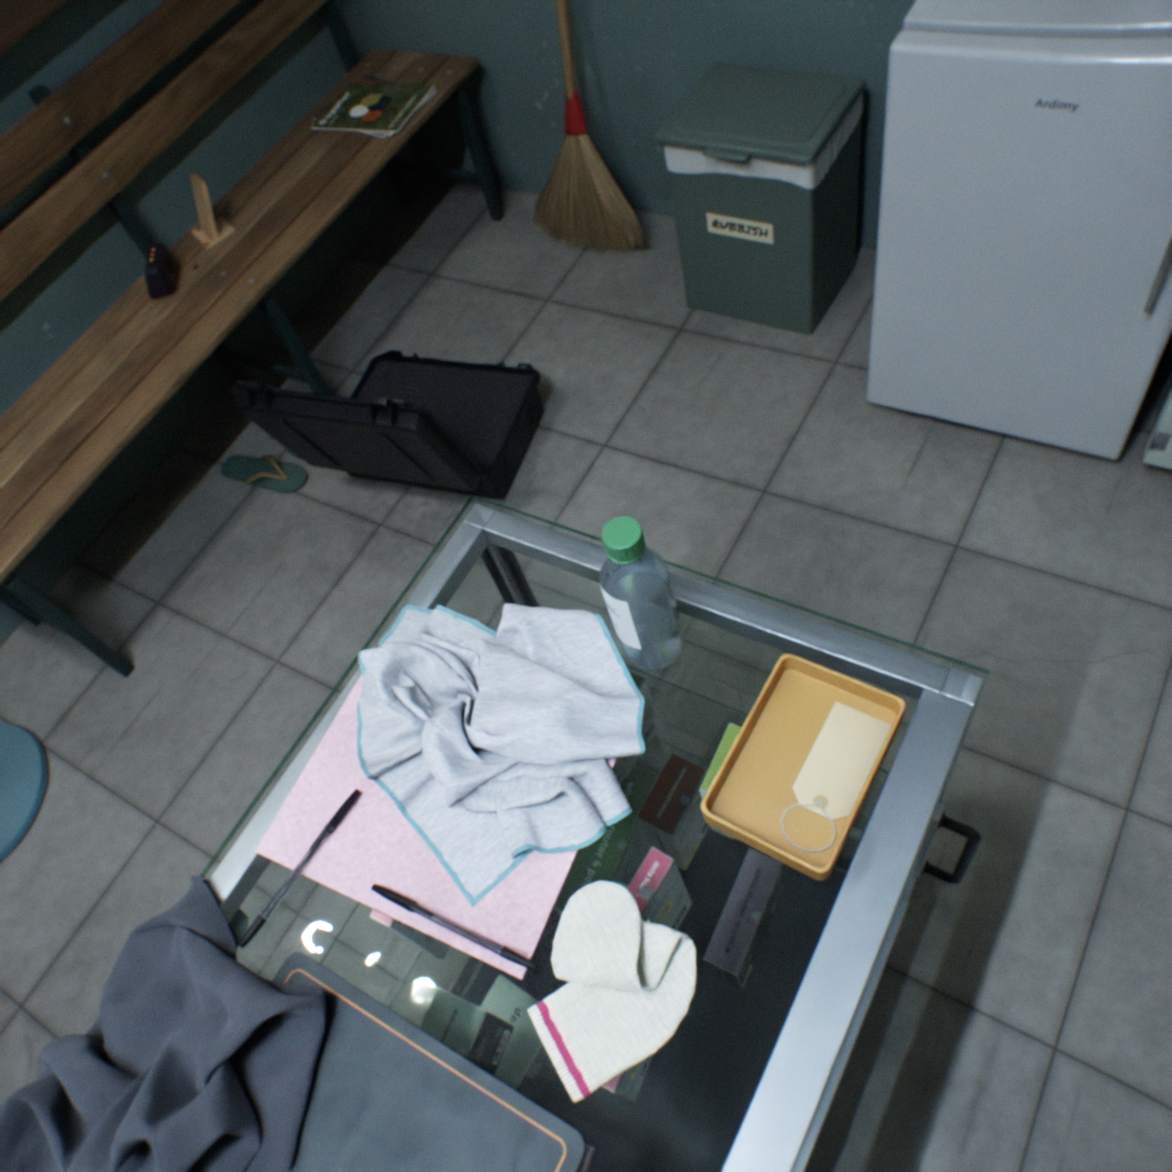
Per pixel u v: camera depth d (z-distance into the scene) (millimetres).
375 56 2523
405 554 2125
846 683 725
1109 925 1416
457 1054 655
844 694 735
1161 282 1418
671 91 2254
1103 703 1598
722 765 703
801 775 706
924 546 1839
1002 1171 1286
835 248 2129
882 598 1798
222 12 2125
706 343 2275
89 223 2098
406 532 2161
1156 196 1361
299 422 1865
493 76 2491
